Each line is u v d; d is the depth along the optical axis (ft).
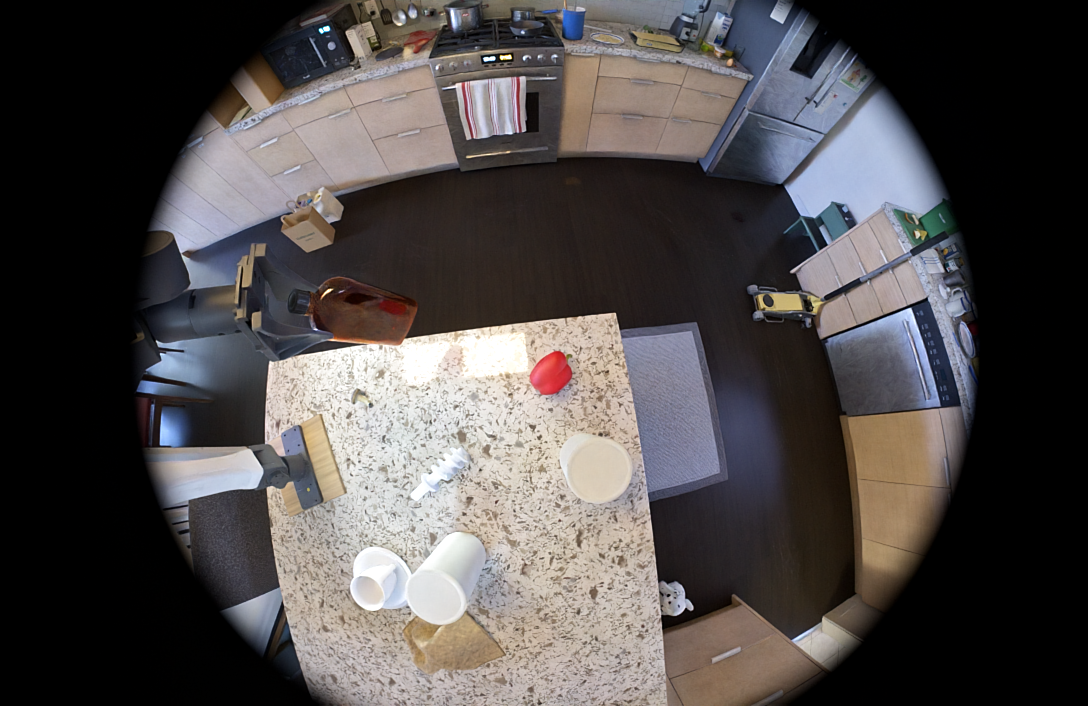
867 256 3.758
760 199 6.598
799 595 3.847
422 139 5.006
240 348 4.741
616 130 5.530
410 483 1.699
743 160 5.807
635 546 1.653
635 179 6.374
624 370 1.979
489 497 1.710
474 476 1.742
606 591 1.557
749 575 4.031
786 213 6.556
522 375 1.938
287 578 1.386
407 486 1.692
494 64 3.625
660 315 5.369
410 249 5.541
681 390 4.976
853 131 4.124
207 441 4.078
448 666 1.199
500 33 3.711
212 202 4.222
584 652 1.413
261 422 4.357
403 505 1.654
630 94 4.598
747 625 3.030
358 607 1.399
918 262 2.738
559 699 1.282
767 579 3.991
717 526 4.321
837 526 4.261
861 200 4.582
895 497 3.252
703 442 4.732
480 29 3.581
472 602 1.495
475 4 3.063
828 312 4.961
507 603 1.508
